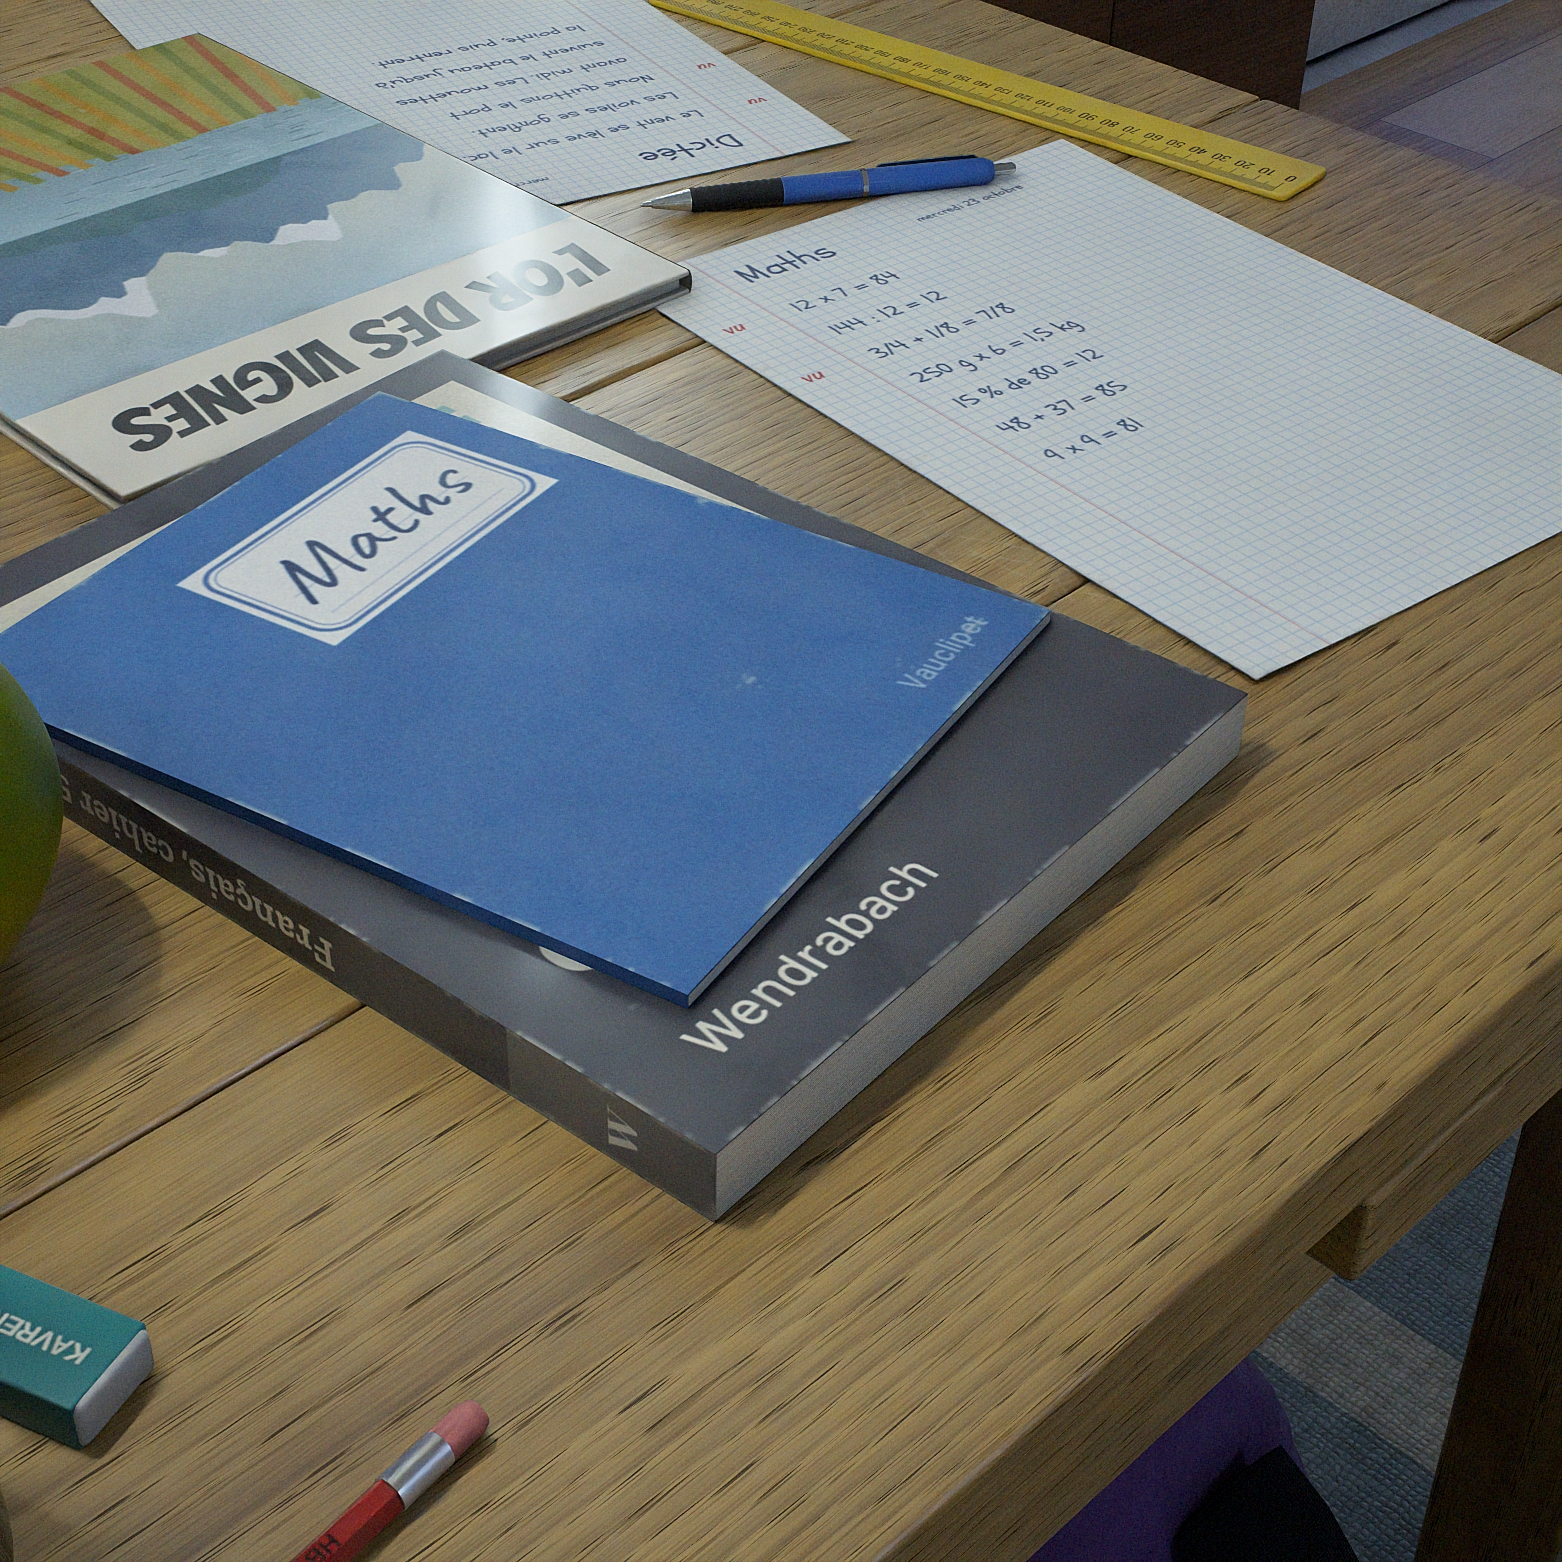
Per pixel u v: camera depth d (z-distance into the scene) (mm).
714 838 557
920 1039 540
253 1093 522
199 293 804
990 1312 478
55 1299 461
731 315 818
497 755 581
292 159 892
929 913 544
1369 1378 1407
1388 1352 1422
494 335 784
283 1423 454
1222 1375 648
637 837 557
